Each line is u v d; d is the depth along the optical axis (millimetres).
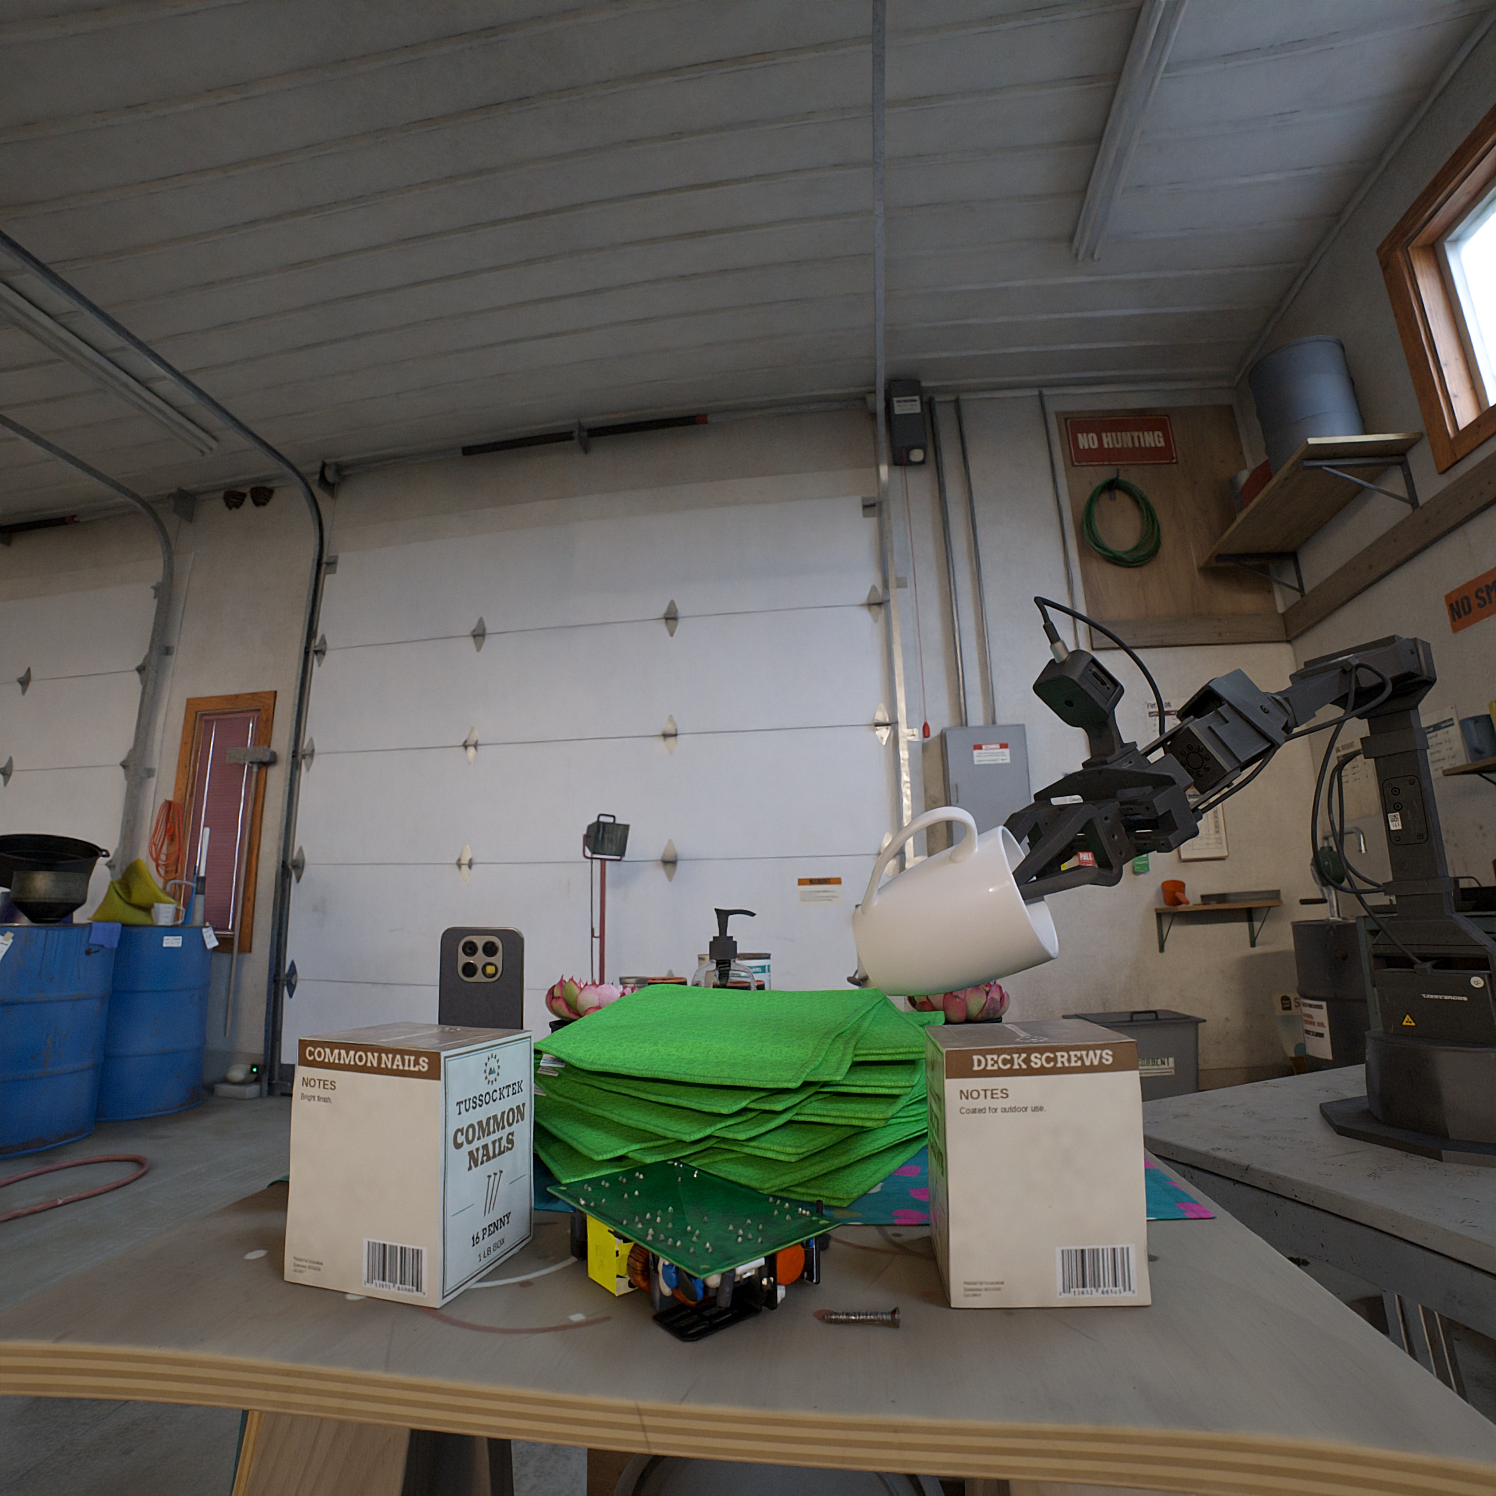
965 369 3900
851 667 3793
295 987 3885
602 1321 297
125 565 4772
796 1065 457
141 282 3123
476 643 4137
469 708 4063
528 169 2708
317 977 3880
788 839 3664
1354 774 3083
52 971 2839
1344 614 3097
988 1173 311
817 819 3663
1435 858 655
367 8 2177
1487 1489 208
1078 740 3612
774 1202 349
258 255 3026
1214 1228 363
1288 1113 712
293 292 3235
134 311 3276
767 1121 444
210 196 2751
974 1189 310
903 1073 475
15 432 3648
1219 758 533
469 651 4136
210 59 2303
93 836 4298
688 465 4243
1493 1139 570
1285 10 2218
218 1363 264
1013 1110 315
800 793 3701
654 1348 276
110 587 4690
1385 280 2654
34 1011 2776
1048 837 482
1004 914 421
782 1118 445
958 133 2602
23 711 4594
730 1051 477
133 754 4307
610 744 3898
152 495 4744
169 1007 3387
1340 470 2768
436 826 3951
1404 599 2714
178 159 2607
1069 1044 321
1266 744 551
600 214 2944
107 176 2663
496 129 2561
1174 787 454
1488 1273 426
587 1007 742
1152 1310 289
